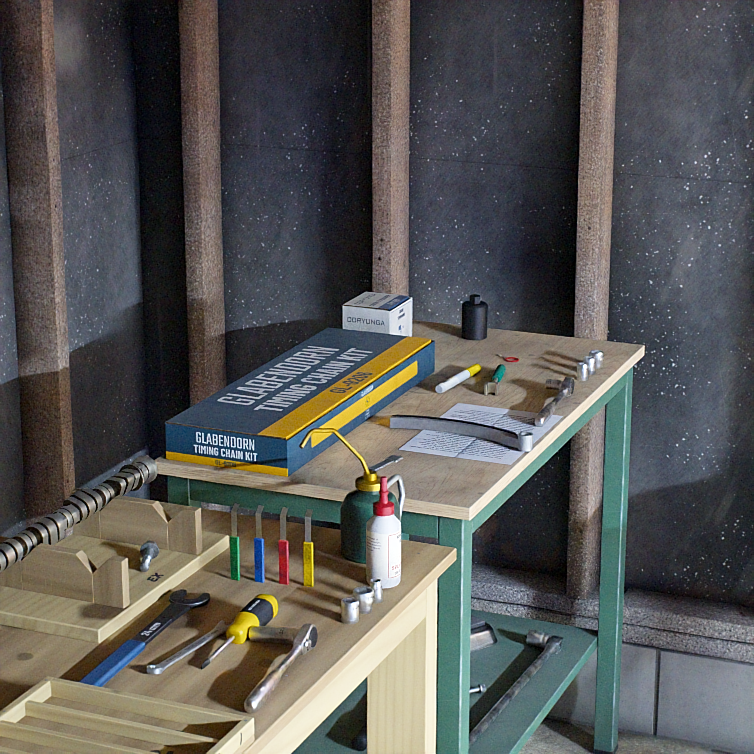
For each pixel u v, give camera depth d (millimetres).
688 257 3475
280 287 3828
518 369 3259
